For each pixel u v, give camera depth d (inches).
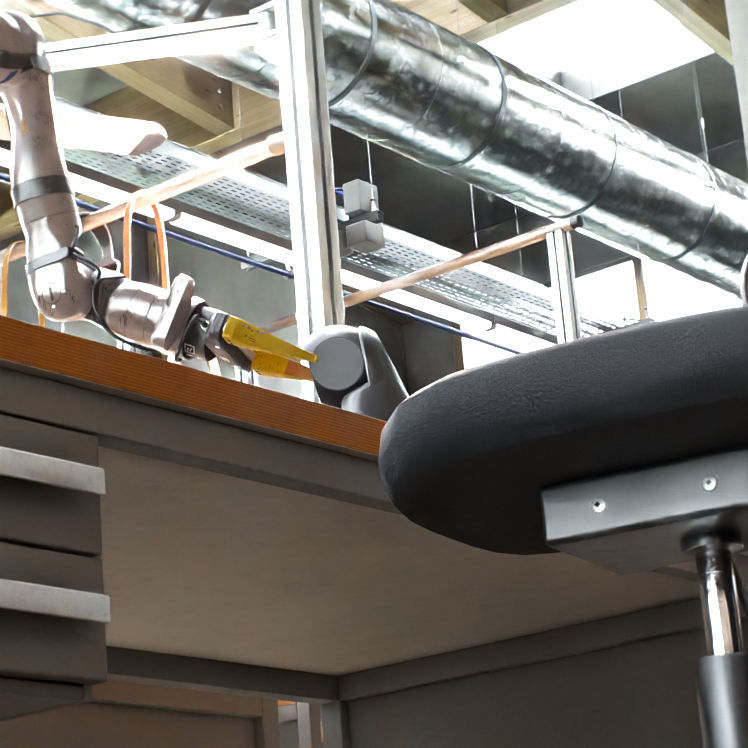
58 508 72.34
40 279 102.95
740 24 205.33
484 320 375.09
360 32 333.81
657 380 59.26
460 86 353.38
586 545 66.30
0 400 71.78
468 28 475.81
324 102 153.69
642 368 59.38
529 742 125.46
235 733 136.23
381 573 107.32
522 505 68.92
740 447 63.78
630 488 65.10
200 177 158.45
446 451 62.96
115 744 127.83
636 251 414.24
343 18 330.69
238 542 98.73
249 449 81.20
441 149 359.93
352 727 133.79
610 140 387.54
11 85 105.53
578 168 381.50
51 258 102.77
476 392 61.83
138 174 312.35
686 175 407.55
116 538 96.21
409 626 120.98
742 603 71.88
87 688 72.41
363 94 339.86
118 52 158.13
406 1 488.85
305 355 98.91
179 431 78.37
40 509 71.68
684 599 119.69
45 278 102.81
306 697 131.68
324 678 133.32
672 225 407.60
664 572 104.68
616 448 63.32
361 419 86.17
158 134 161.96
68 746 124.87
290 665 129.74
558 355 60.79
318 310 147.68
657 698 120.72
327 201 151.05
